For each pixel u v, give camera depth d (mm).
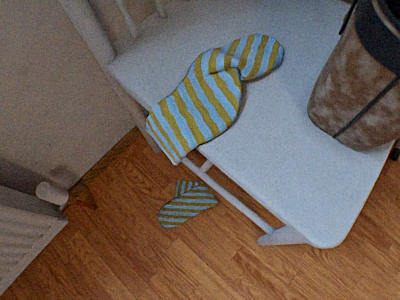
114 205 708
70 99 493
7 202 377
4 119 385
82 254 651
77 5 251
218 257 646
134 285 618
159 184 732
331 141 280
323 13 374
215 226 679
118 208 705
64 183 648
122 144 745
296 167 268
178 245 661
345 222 242
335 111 227
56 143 535
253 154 276
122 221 689
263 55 324
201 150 285
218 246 657
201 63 298
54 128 504
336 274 613
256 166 270
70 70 446
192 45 346
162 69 329
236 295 604
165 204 701
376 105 177
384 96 164
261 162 272
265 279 618
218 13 375
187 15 375
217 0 390
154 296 606
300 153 275
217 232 673
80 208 705
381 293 581
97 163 710
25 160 484
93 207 682
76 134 574
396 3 257
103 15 423
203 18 370
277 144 280
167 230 678
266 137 284
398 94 152
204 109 291
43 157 526
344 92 197
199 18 370
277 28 358
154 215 695
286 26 360
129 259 646
